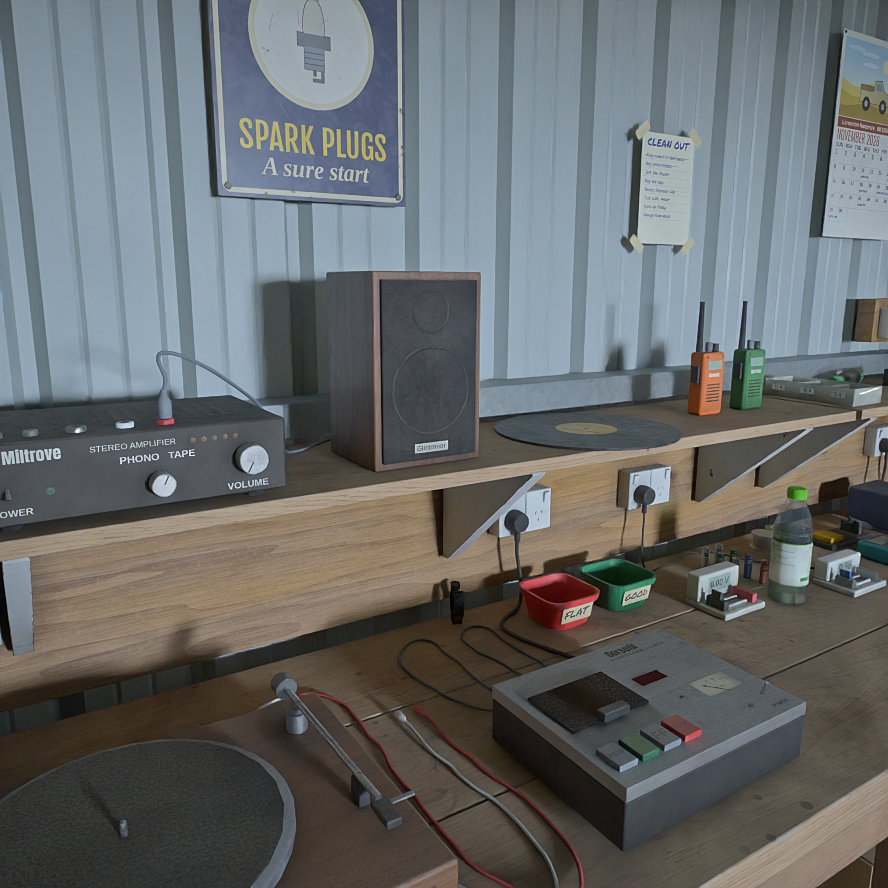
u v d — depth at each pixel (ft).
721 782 2.724
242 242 3.611
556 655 3.885
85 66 3.139
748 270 5.642
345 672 3.700
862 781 2.904
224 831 2.201
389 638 4.055
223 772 2.465
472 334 3.215
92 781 2.418
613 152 4.741
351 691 3.528
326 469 3.157
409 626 4.198
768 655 3.890
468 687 3.570
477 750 3.089
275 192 3.570
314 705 2.964
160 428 2.490
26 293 3.243
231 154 3.433
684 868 2.468
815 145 5.805
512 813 2.721
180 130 3.377
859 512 5.987
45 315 3.222
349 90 3.674
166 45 3.329
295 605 3.852
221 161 3.415
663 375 5.015
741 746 2.757
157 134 3.407
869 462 6.626
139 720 3.288
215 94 3.351
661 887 2.390
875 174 6.149
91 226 3.255
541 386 4.468
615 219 4.849
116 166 3.266
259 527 3.671
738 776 2.778
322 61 3.579
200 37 3.353
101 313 3.337
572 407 4.639
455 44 4.026
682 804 2.616
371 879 2.102
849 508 6.054
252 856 2.105
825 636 4.103
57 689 3.300
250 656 4.018
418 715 3.338
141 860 2.089
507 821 2.680
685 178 5.007
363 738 3.168
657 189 4.889
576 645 3.986
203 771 2.470
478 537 4.415
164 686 3.794
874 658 3.860
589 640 4.042
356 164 3.761
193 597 3.556
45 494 2.331
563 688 3.035
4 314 3.147
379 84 3.751
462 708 3.394
